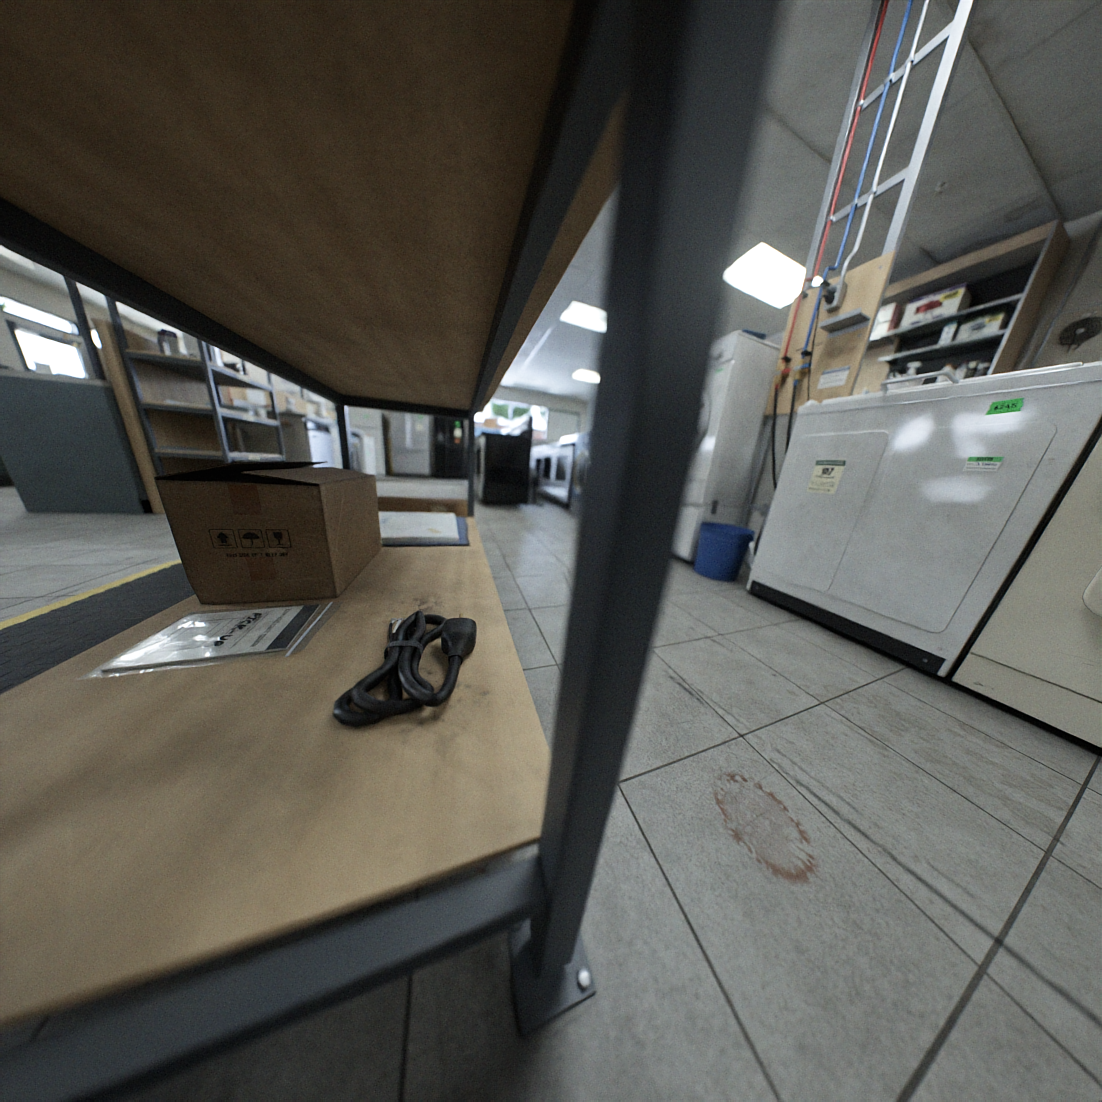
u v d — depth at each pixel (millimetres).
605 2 122
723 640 958
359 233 335
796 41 1242
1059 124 1381
